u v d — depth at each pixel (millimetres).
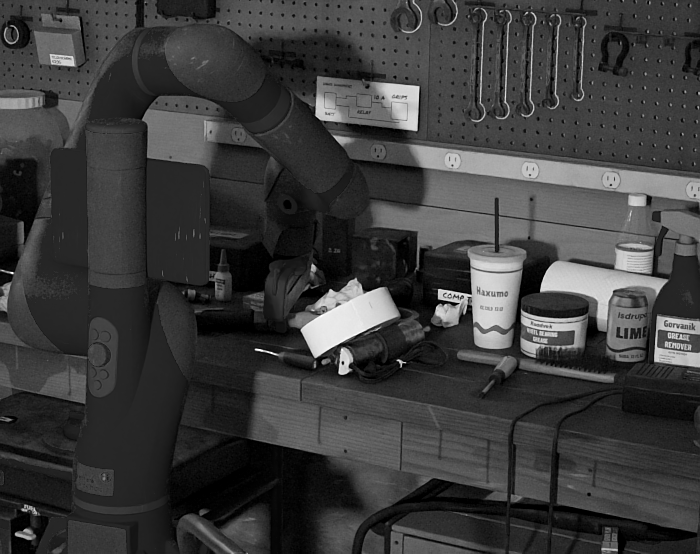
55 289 2556
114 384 2448
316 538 3828
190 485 3435
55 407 3680
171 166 2406
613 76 3282
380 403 2820
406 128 3489
